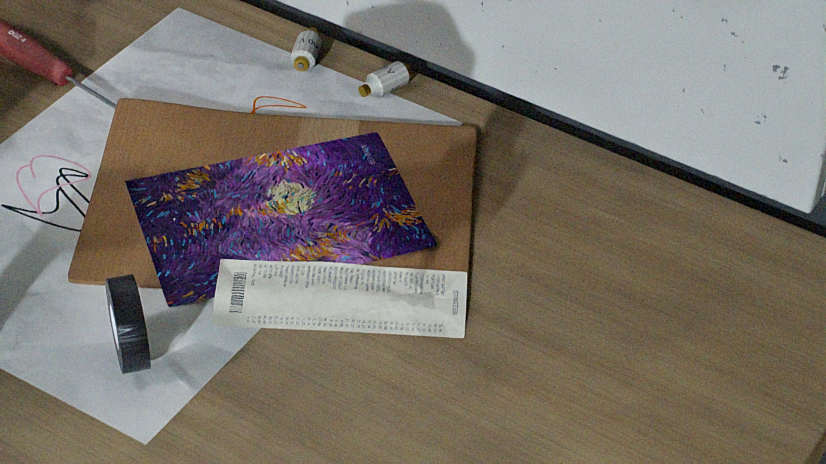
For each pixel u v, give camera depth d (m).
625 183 1.394
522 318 1.277
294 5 1.282
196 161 1.393
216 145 1.408
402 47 1.245
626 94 1.154
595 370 1.240
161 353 1.240
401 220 1.347
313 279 1.294
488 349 1.252
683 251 1.336
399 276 1.300
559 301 1.291
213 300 1.282
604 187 1.390
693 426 1.203
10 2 1.558
